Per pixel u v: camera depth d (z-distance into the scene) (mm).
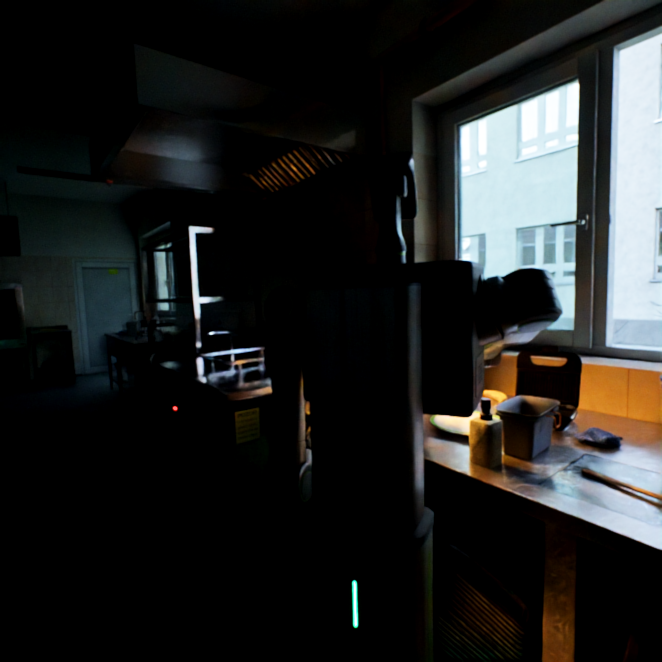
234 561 2069
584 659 1024
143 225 7274
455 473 1123
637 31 1633
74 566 2072
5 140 4429
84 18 2548
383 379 682
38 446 3805
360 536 710
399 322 663
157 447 3679
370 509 716
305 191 3221
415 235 2381
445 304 739
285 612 1727
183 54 2958
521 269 780
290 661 1496
